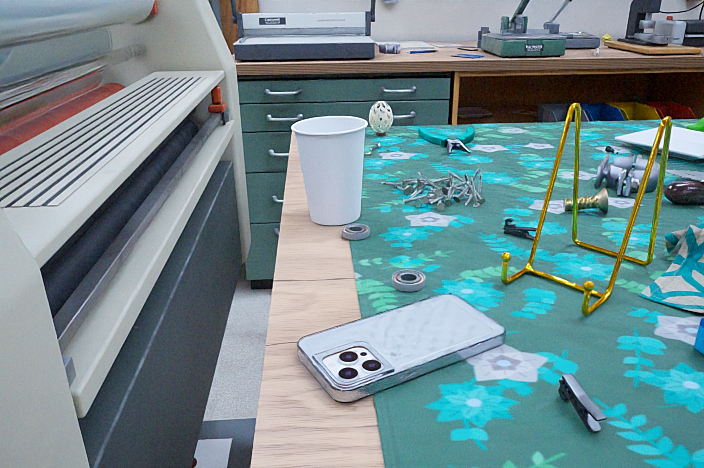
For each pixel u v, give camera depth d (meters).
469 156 0.932
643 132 0.998
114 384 0.467
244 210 1.138
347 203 0.658
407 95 2.040
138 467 0.473
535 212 0.699
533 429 0.357
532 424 0.361
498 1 2.619
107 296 0.447
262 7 2.556
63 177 0.438
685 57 2.040
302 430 0.359
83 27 0.655
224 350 1.969
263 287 2.365
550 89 2.676
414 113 2.067
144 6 0.859
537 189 0.778
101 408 0.440
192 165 0.776
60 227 0.349
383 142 1.020
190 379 0.668
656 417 0.366
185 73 0.975
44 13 0.532
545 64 2.013
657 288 0.519
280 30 2.190
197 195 0.697
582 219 0.677
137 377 0.479
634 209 0.486
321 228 0.661
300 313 0.489
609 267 0.561
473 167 0.875
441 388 0.394
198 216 0.809
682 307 0.485
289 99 2.015
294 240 0.630
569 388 0.369
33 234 0.337
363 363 0.400
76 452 0.334
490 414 0.370
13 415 0.268
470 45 2.486
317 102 2.034
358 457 0.338
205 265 0.780
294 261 0.582
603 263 0.569
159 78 0.915
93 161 0.475
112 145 0.524
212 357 0.806
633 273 0.549
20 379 0.275
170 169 0.673
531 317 0.478
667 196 0.713
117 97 0.757
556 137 1.044
